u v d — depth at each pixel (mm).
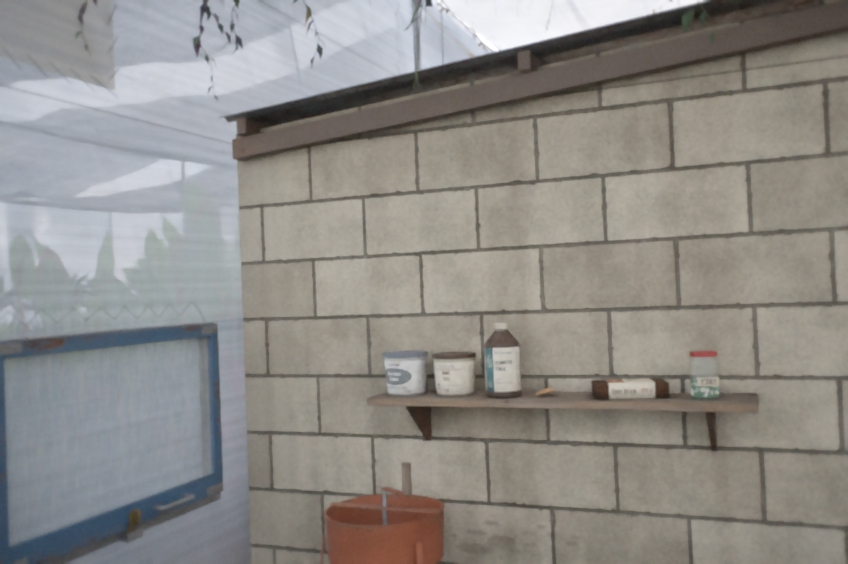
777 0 2303
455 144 2627
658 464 2392
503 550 2569
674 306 2374
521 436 2546
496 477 2577
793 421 2257
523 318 2543
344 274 2779
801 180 2248
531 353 2534
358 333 2760
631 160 2419
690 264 2357
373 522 2527
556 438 2505
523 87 2491
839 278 2214
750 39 2250
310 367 2830
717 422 2330
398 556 2208
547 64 2686
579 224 2477
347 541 2231
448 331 2637
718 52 2281
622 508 2431
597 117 2456
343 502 2476
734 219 2312
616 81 2435
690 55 2309
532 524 2534
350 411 2771
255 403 2914
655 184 2393
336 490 2792
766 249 2281
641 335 2409
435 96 2599
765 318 2283
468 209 2611
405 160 2693
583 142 2472
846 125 2207
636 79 2413
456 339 2627
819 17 2186
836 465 2218
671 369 2377
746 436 2302
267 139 2835
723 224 2323
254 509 2916
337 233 2789
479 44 5634
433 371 2657
